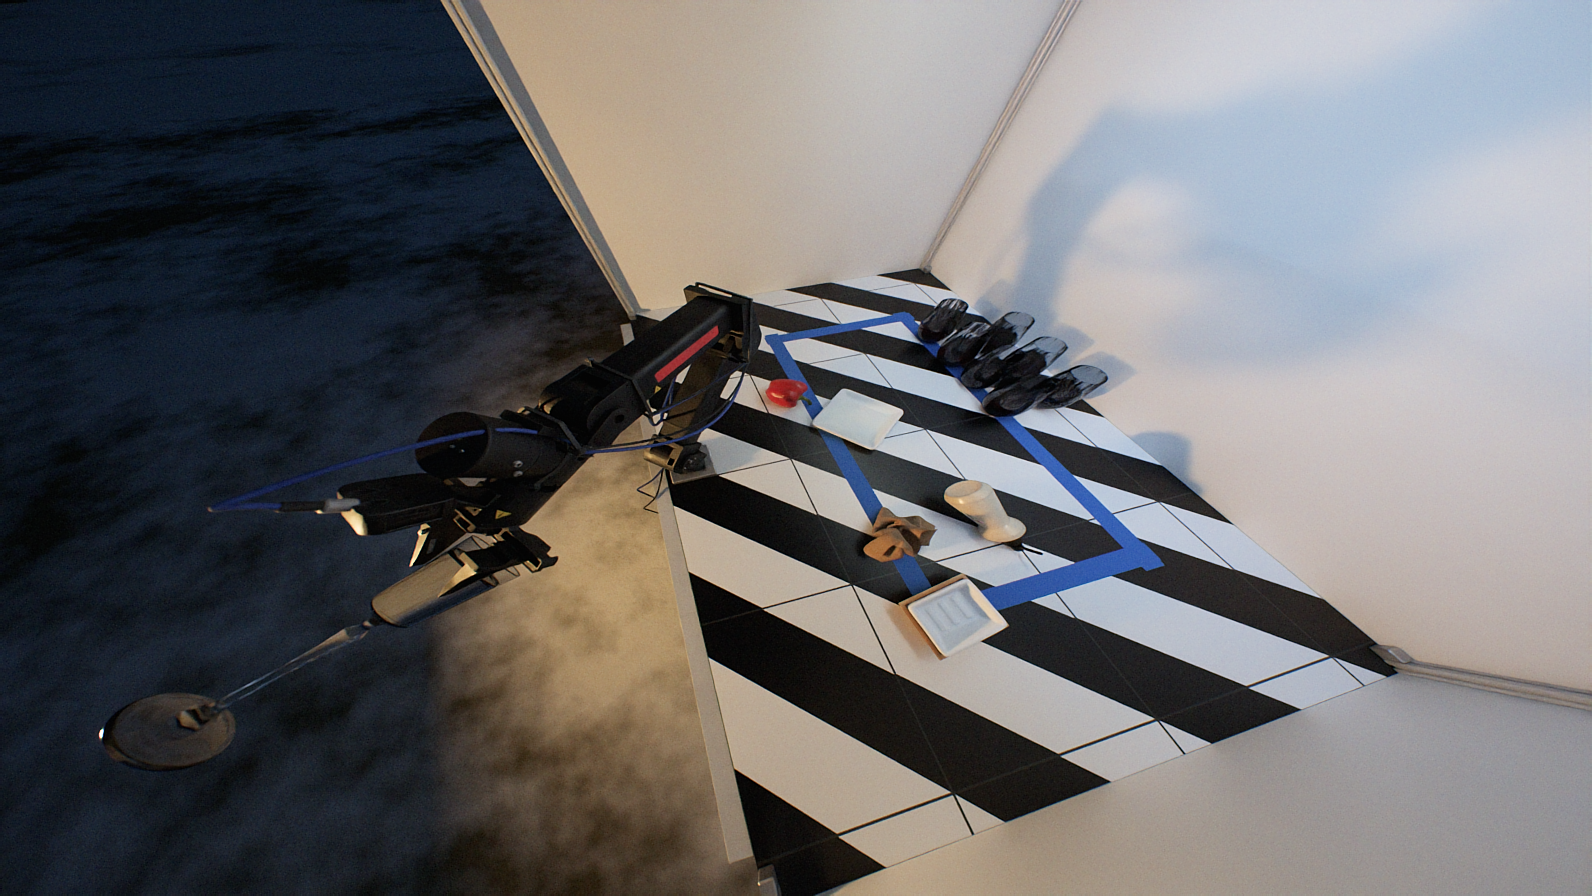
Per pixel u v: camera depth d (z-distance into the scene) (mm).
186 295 2375
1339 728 379
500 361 1928
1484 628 378
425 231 2860
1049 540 537
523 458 234
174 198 3369
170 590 1255
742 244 774
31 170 3921
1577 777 284
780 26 463
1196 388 531
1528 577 346
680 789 933
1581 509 313
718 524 563
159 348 2051
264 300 2321
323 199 3285
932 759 396
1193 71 430
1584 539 316
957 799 377
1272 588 492
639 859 862
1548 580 337
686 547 542
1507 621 364
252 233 2900
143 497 1477
